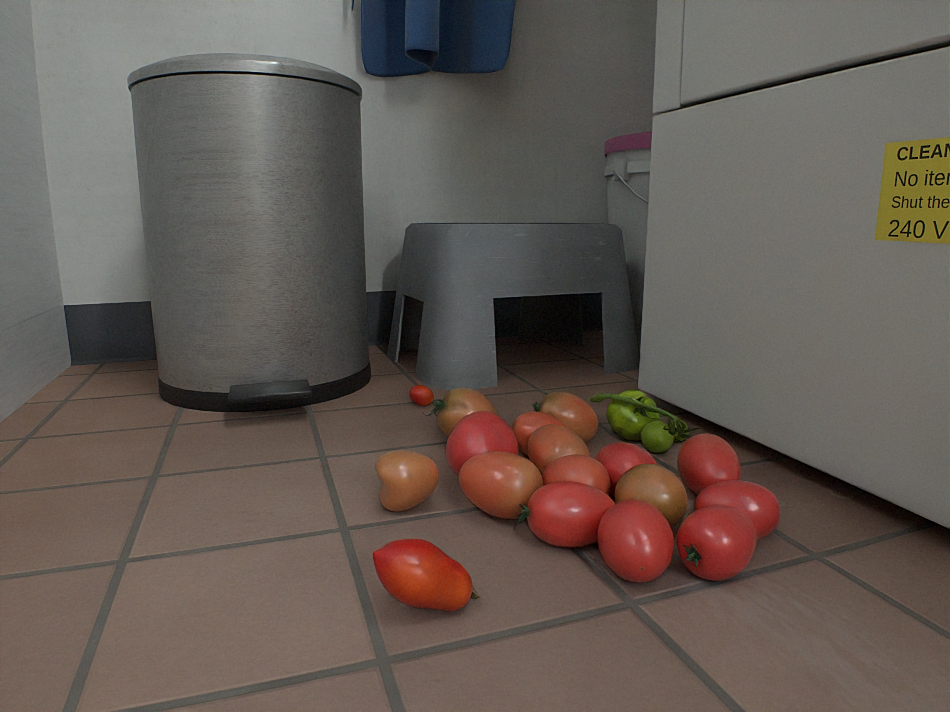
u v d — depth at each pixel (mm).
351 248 795
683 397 680
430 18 913
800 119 502
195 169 679
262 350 731
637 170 974
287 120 691
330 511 488
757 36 534
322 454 607
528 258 862
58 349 918
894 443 445
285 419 713
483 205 1154
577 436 530
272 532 454
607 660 321
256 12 960
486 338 845
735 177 579
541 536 422
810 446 520
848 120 460
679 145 653
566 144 1183
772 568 405
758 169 551
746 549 376
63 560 409
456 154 1117
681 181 655
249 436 656
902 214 425
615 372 934
